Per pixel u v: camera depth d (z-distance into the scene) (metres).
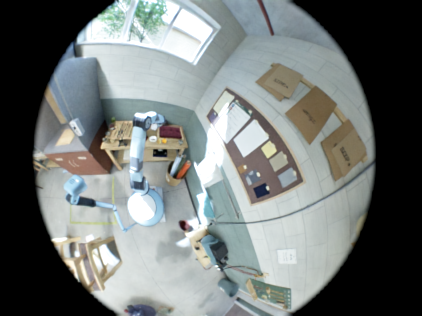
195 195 1.461
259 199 0.534
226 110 0.797
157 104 0.971
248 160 0.641
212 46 0.421
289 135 0.339
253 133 0.585
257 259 0.342
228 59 0.605
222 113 0.849
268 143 0.484
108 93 0.322
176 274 0.430
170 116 1.289
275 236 0.317
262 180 0.529
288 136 0.347
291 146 0.334
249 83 0.514
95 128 0.339
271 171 0.469
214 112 0.955
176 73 0.681
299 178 0.273
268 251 0.298
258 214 0.522
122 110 0.672
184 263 0.668
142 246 0.549
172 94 0.948
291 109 0.272
